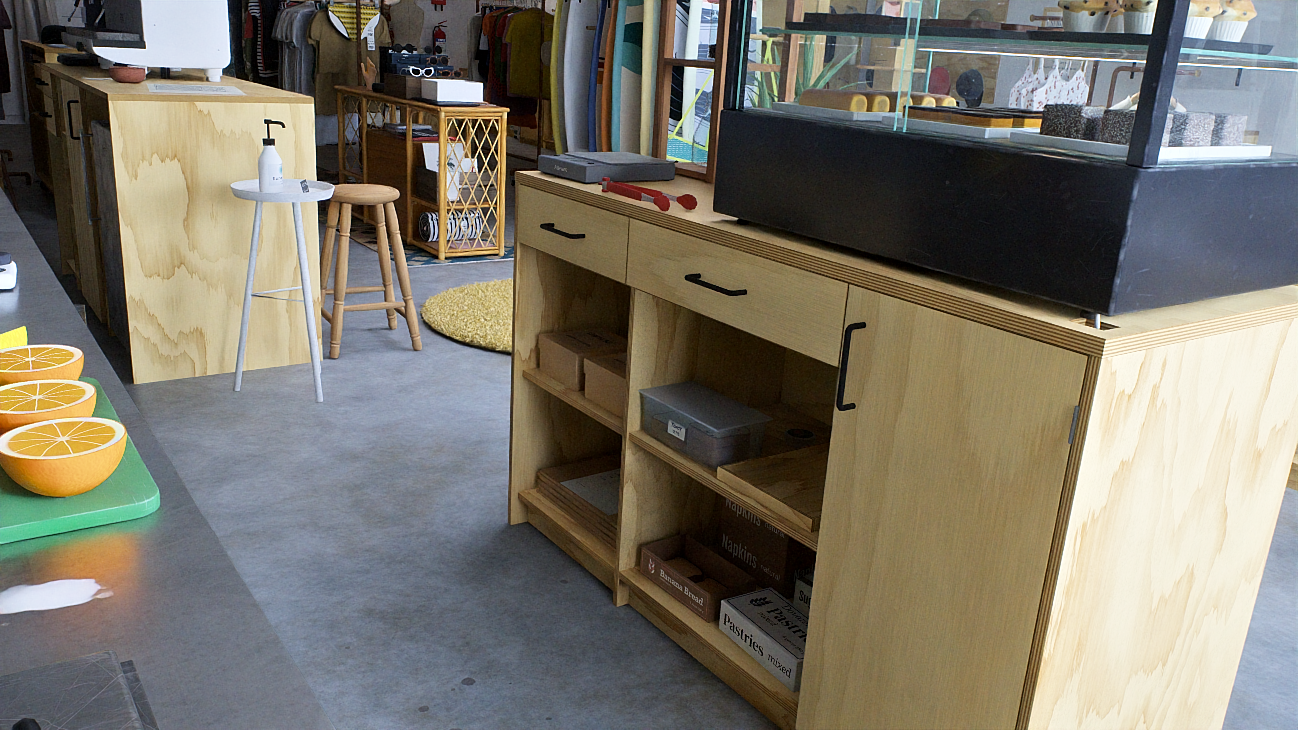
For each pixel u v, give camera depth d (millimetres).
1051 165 1333
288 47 7190
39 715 451
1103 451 1324
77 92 3744
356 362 3865
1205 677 1725
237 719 482
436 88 5517
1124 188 1256
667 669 2100
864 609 1648
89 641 534
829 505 1685
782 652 1912
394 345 4096
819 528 1801
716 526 2429
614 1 6483
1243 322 1446
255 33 7780
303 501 2730
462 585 2368
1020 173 1371
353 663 2056
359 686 1986
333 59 6763
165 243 3432
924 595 1541
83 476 645
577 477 2605
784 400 2424
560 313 2576
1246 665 2243
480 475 2956
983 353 1401
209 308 3570
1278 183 1445
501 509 2755
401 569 2421
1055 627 1381
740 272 1796
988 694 1466
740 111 1819
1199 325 1376
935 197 1490
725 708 1989
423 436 3210
